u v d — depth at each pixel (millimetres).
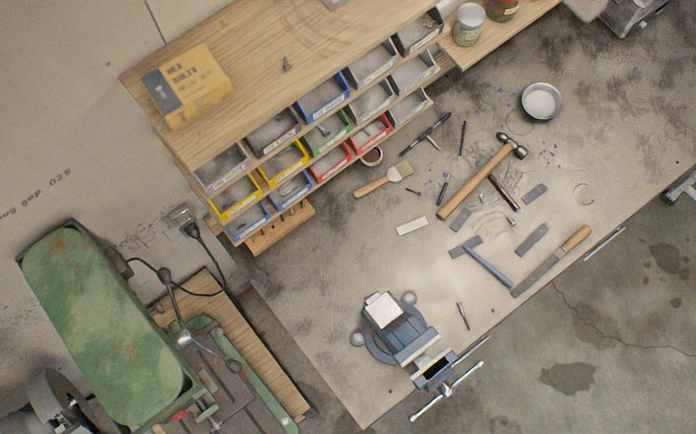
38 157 1293
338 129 1643
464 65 1949
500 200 2116
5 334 1806
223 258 2445
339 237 2091
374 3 1287
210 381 1913
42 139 1258
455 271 2055
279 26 1276
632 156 2150
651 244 2990
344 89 1473
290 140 1462
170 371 1397
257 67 1253
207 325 2079
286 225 2062
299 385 2845
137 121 1411
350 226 2100
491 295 2032
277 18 1281
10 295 1653
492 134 2178
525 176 2136
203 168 1429
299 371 2861
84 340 1417
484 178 2136
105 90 1263
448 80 2235
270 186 1609
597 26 2283
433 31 1490
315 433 2789
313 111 1462
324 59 1255
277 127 1453
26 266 1464
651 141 2163
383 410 1944
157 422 1448
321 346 1998
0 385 2062
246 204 1602
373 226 2099
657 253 2978
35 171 1322
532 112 2183
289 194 1788
